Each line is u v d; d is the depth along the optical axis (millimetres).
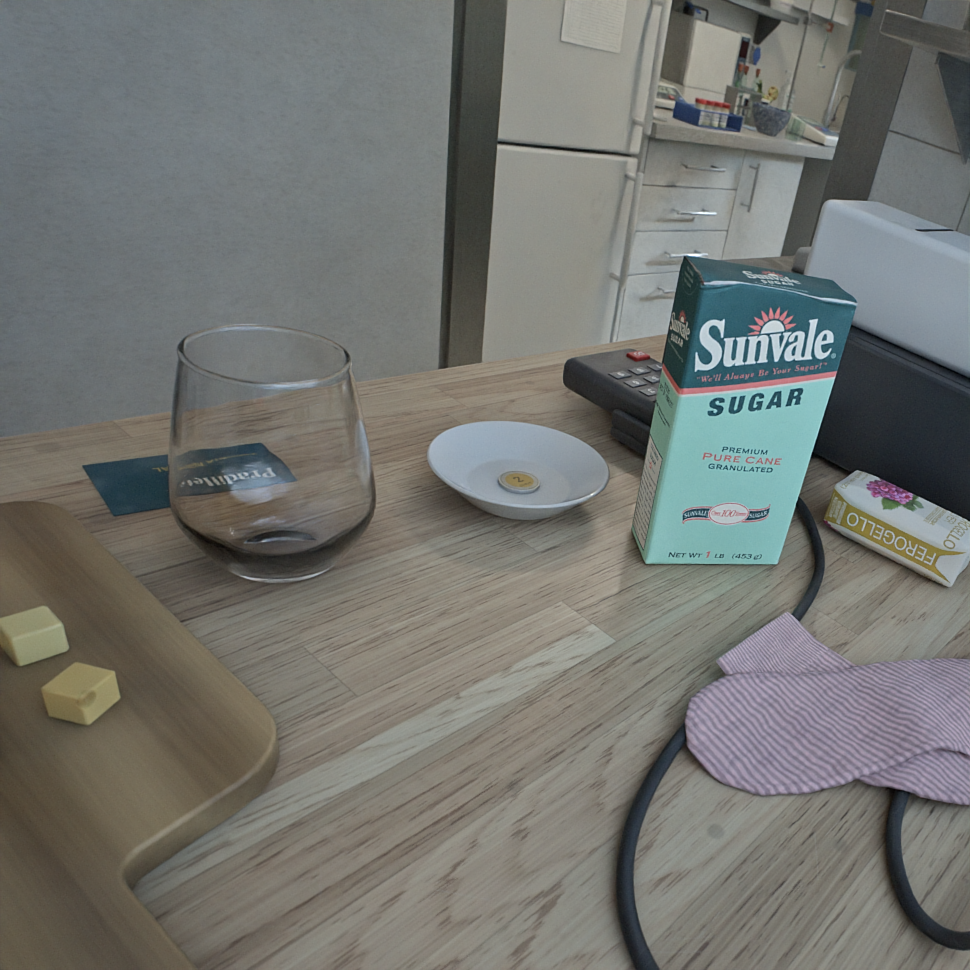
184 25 1205
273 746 304
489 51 1654
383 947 268
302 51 1343
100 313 1294
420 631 394
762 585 504
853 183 1189
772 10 3363
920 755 396
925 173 1131
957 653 496
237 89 1296
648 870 317
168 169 1274
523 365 690
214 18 1229
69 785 271
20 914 235
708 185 2778
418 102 1537
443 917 281
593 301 2576
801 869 335
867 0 3849
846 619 496
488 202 1823
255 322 1493
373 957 264
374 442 527
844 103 4352
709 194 2805
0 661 303
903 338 633
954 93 971
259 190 1392
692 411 439
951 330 610
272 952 258
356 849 294
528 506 466
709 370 429
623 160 2393
